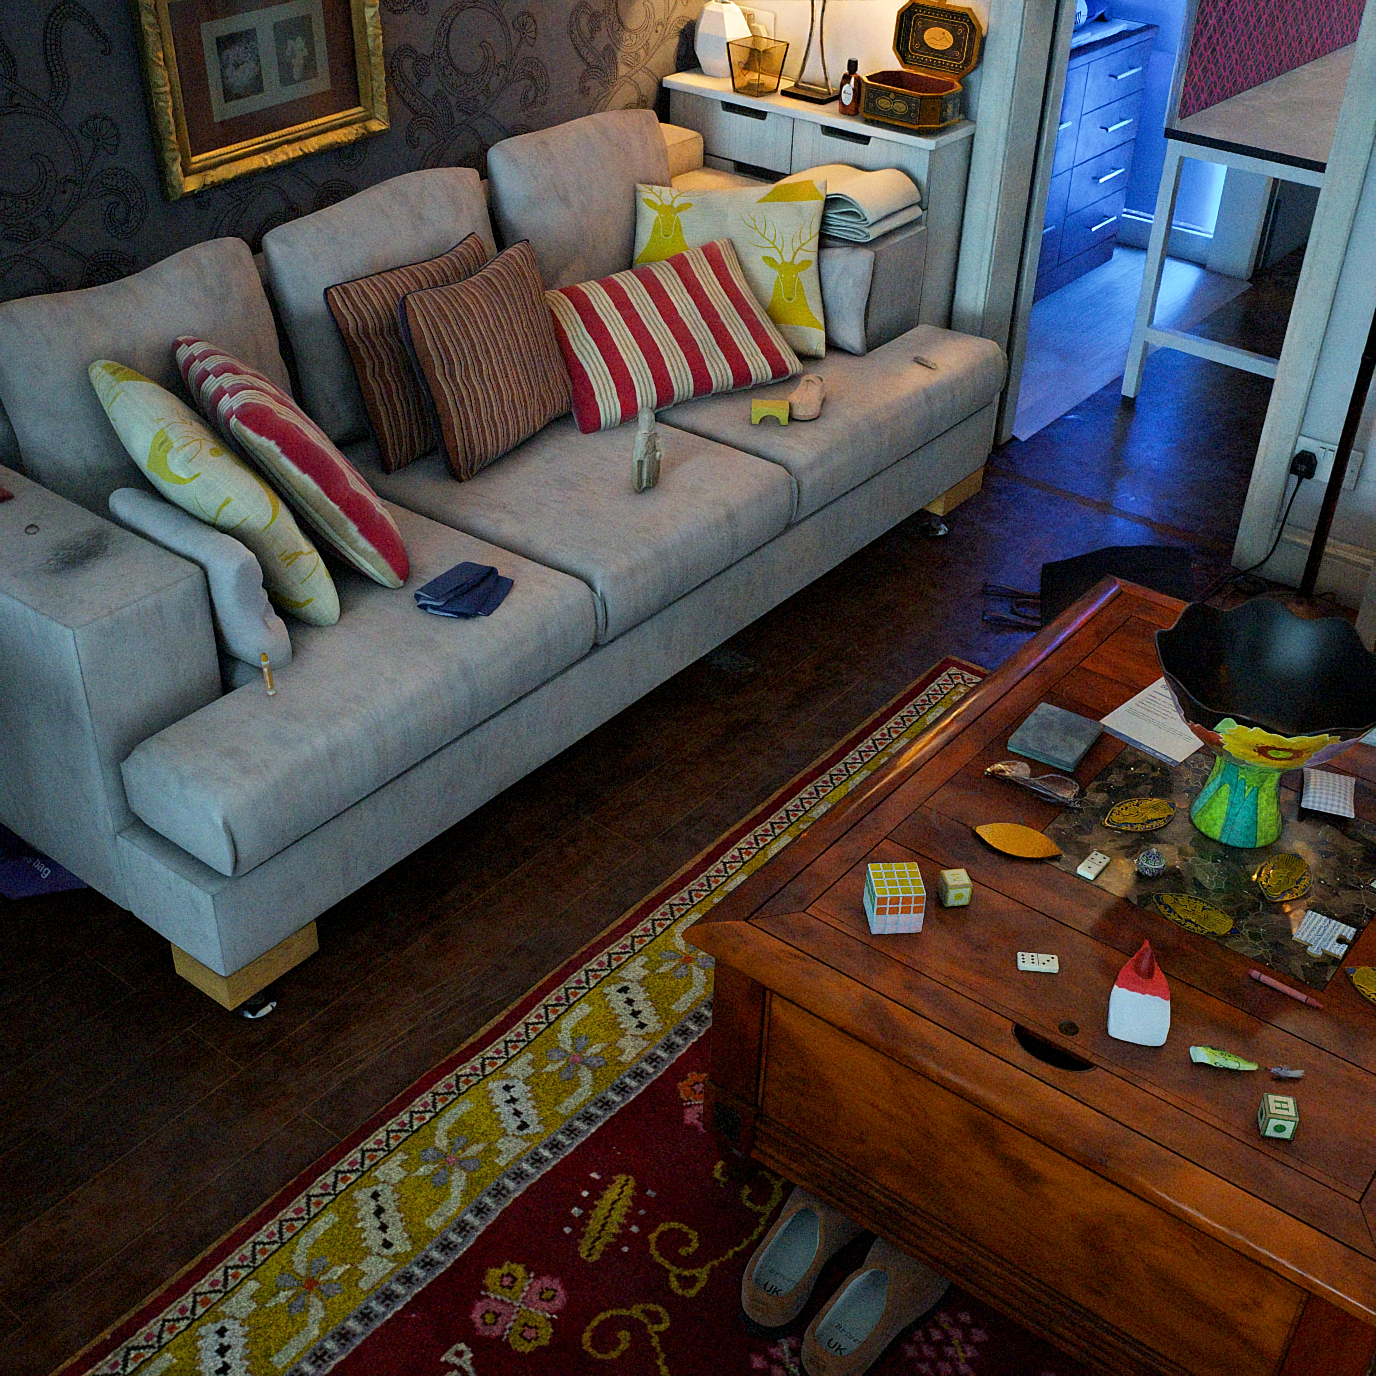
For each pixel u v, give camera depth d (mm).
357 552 2647
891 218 3551
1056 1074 1872
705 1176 2319
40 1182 2290
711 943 2046
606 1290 2163
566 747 2866
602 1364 2075
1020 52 3589
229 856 2267
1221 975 2010
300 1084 2447
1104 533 3896
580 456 3104
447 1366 2067
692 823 2972
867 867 2068
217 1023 2543
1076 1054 1899
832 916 2079
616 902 2794
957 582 3693
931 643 3483
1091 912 2097
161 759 2310
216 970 2390
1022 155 3768
